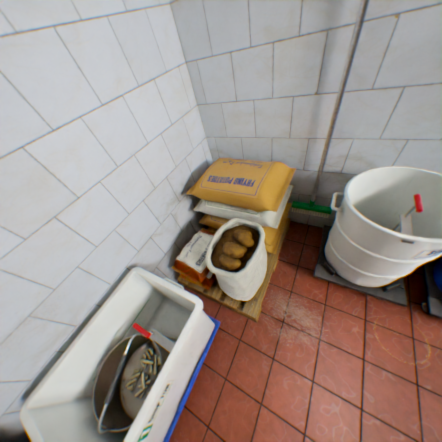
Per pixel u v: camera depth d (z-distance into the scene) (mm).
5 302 558
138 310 947
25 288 592
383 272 797
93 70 612
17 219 538
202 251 1103
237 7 707
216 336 1081
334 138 899
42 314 651
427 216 810
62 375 682
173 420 791
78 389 751
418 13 544
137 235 938
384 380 820
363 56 656
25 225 556
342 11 603
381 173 830
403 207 887
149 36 749
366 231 695
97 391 738
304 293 1127
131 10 670
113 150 731
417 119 715
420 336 888
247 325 1083
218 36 802
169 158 1004
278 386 884
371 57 649
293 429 787
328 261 1062
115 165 753
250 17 712
